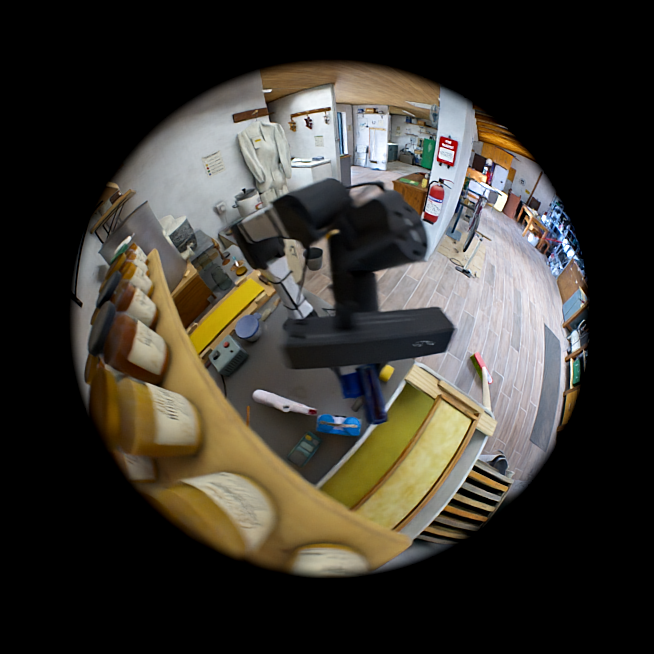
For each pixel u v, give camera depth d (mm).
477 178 2969
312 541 75
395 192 126
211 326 693
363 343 112
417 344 115
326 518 92
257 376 607
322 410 537
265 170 1205
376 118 2931
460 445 308
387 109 2479
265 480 114
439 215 1466
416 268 1980
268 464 123
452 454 296
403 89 965
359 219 144
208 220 1190
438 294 1767
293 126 2047
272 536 76
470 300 1698
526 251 2263
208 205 1102
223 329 692
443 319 117
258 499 85
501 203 3008
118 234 268
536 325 1400
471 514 254
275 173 1278
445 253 2114
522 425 873
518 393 1067
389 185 3550
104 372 53
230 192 1183
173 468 106
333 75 736
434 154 986
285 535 78
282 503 101
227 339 607
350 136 3839
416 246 135
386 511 242
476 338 1461
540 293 1661
